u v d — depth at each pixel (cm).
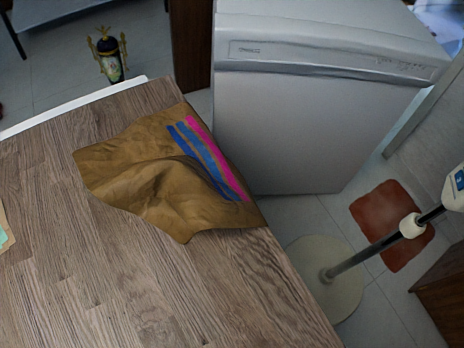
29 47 183.4
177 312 36.4
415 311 107.7
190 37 131.8
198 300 37.6
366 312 107.3
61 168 46.4
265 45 57.4
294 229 125.4
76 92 159.3
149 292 37.5
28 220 40.7
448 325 91.1
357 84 71.0
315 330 36.3
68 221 41.5
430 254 122.6
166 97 56.9
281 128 86.5
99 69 171.4
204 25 129.6
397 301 110.1
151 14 211.4
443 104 107.3
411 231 56.8
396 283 114.5
